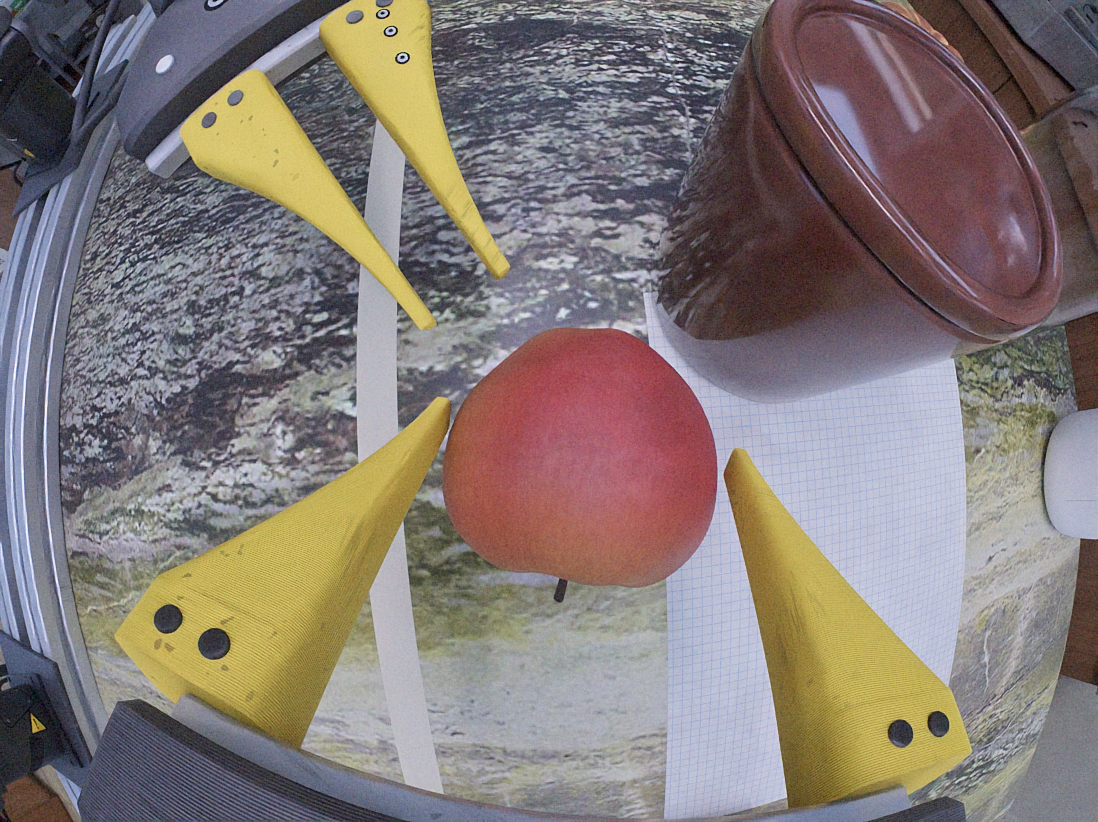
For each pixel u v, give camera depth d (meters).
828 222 0.085
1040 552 0.210
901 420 0.217
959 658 0.202
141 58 0.060
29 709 0.117
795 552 0.074
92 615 0.194
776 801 0.193
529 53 0.238
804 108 0.074
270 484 0.208
